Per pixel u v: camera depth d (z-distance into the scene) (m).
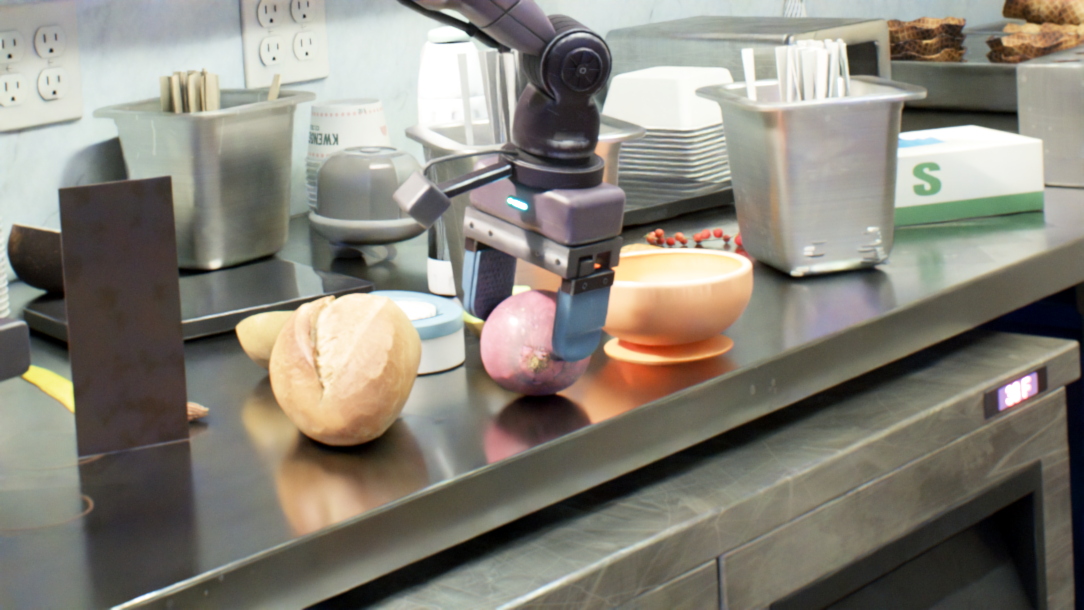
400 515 1.211
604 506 1.356
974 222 1.934
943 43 2.724
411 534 1.218
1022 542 1.686
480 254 1.411
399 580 1.241
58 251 1.828
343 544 1.177
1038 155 1.970
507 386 1.403
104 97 2.004
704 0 2.717
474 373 1.489
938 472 1.566
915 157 1.933
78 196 1.326
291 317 1.378
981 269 1.732
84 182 1.987
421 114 1.757
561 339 1.362
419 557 1.223
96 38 1.997
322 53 2.208
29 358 0.923
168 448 1.344
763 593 1.398
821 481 1.427
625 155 2.258
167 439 1.356
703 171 2.229
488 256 1.417
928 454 1.556
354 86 2.250
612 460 1.356
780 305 1.644
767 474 1.403
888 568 1.511
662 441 1.395
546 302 1.398
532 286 1.587
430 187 1.318
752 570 1.388
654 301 1.471
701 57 2.405
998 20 3.292
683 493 1.373
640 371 1.467
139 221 1.343
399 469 1.269
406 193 1.326
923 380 1.615
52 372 1.567
